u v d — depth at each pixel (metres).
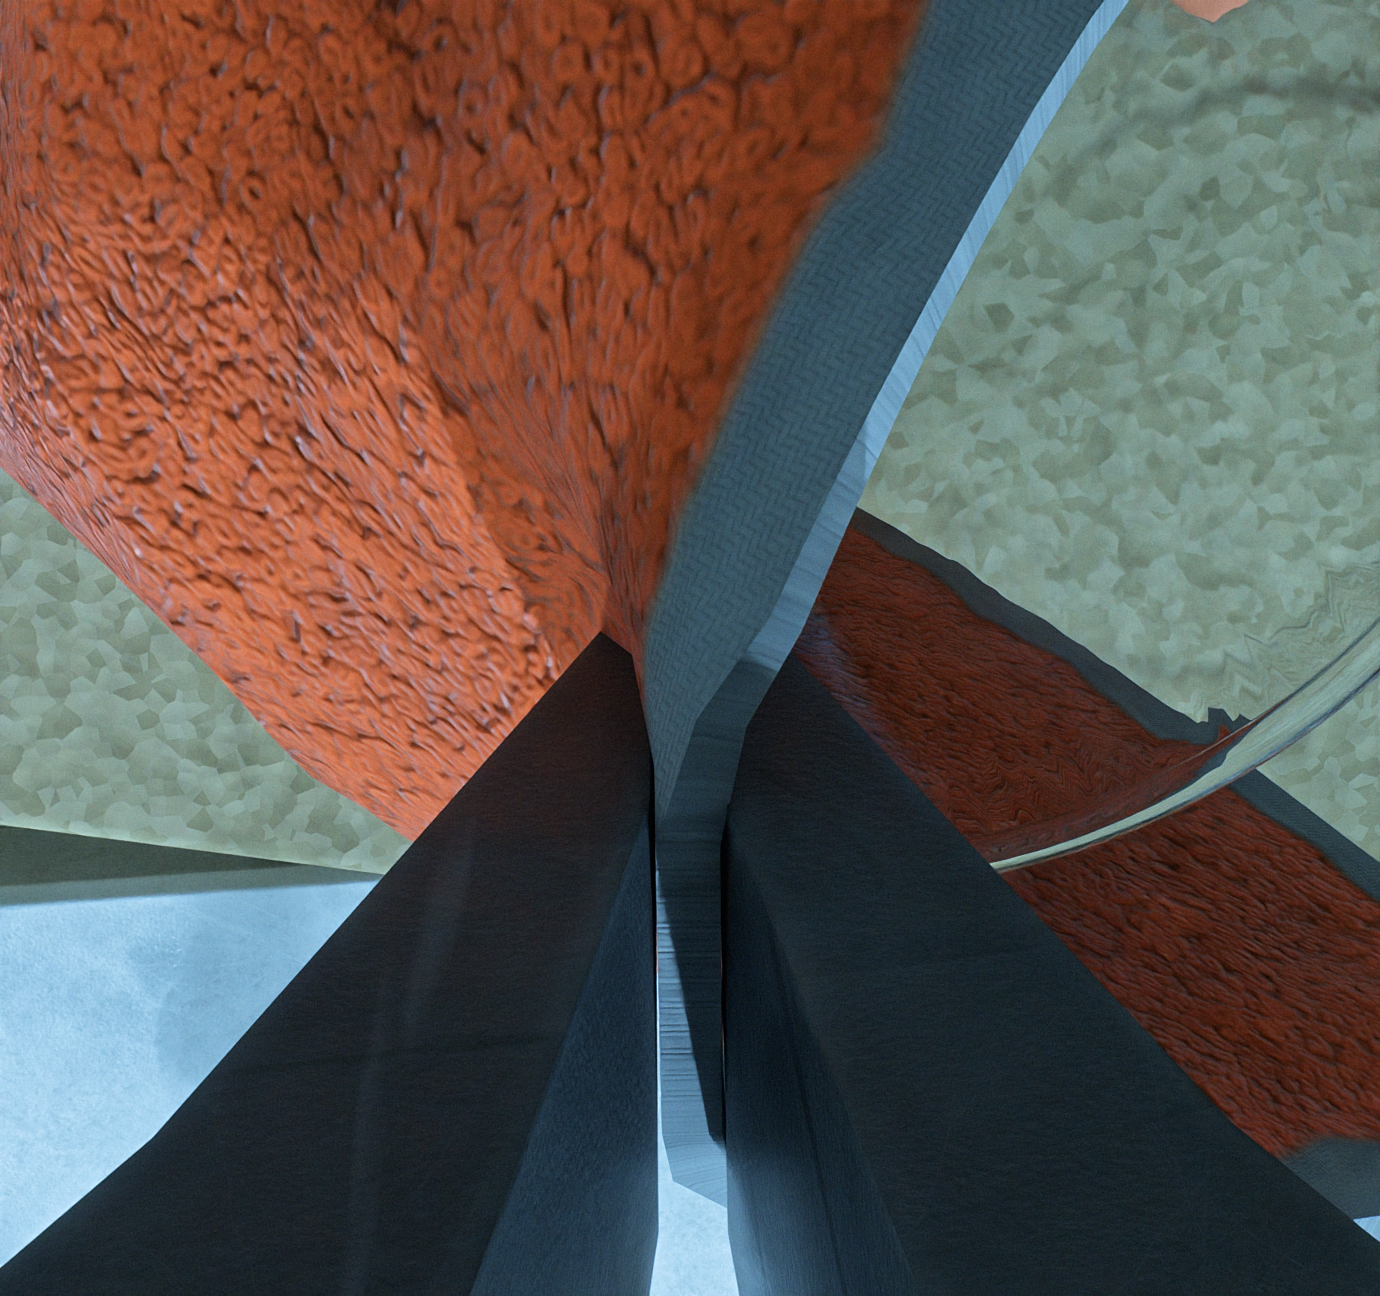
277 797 0.310
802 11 0.113
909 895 0.104
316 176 0.123
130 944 0.364
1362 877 0.191
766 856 0.106
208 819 0.310
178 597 0.141
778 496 0.108
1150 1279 0.085
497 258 0.118
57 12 0.131
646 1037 0.114
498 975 0.100
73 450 0.139
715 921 0.113
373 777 0.142
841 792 0.111
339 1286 0.085
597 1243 0.106
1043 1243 0.086
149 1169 0.090
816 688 0.118
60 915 0.362
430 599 0.130
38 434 0.144
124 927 0.363
